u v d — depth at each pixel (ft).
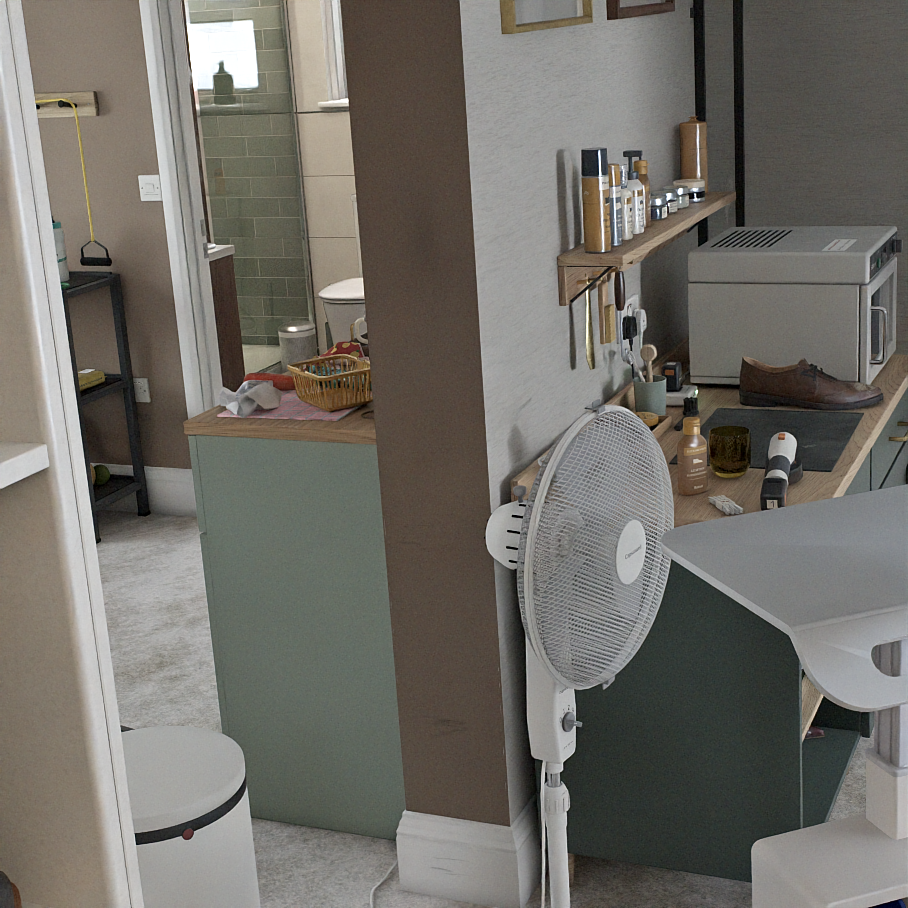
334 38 24.874
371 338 9.421
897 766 6.812
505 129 9.328
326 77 24.893
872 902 6.505
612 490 7.730
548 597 7.486
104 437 18.678
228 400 10.859
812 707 9.916
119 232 17.783
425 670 9.935
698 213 11.703
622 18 10.993
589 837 10.059
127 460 18.641
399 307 9.290
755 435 10.648
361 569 10.517
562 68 10.163
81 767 3.632
